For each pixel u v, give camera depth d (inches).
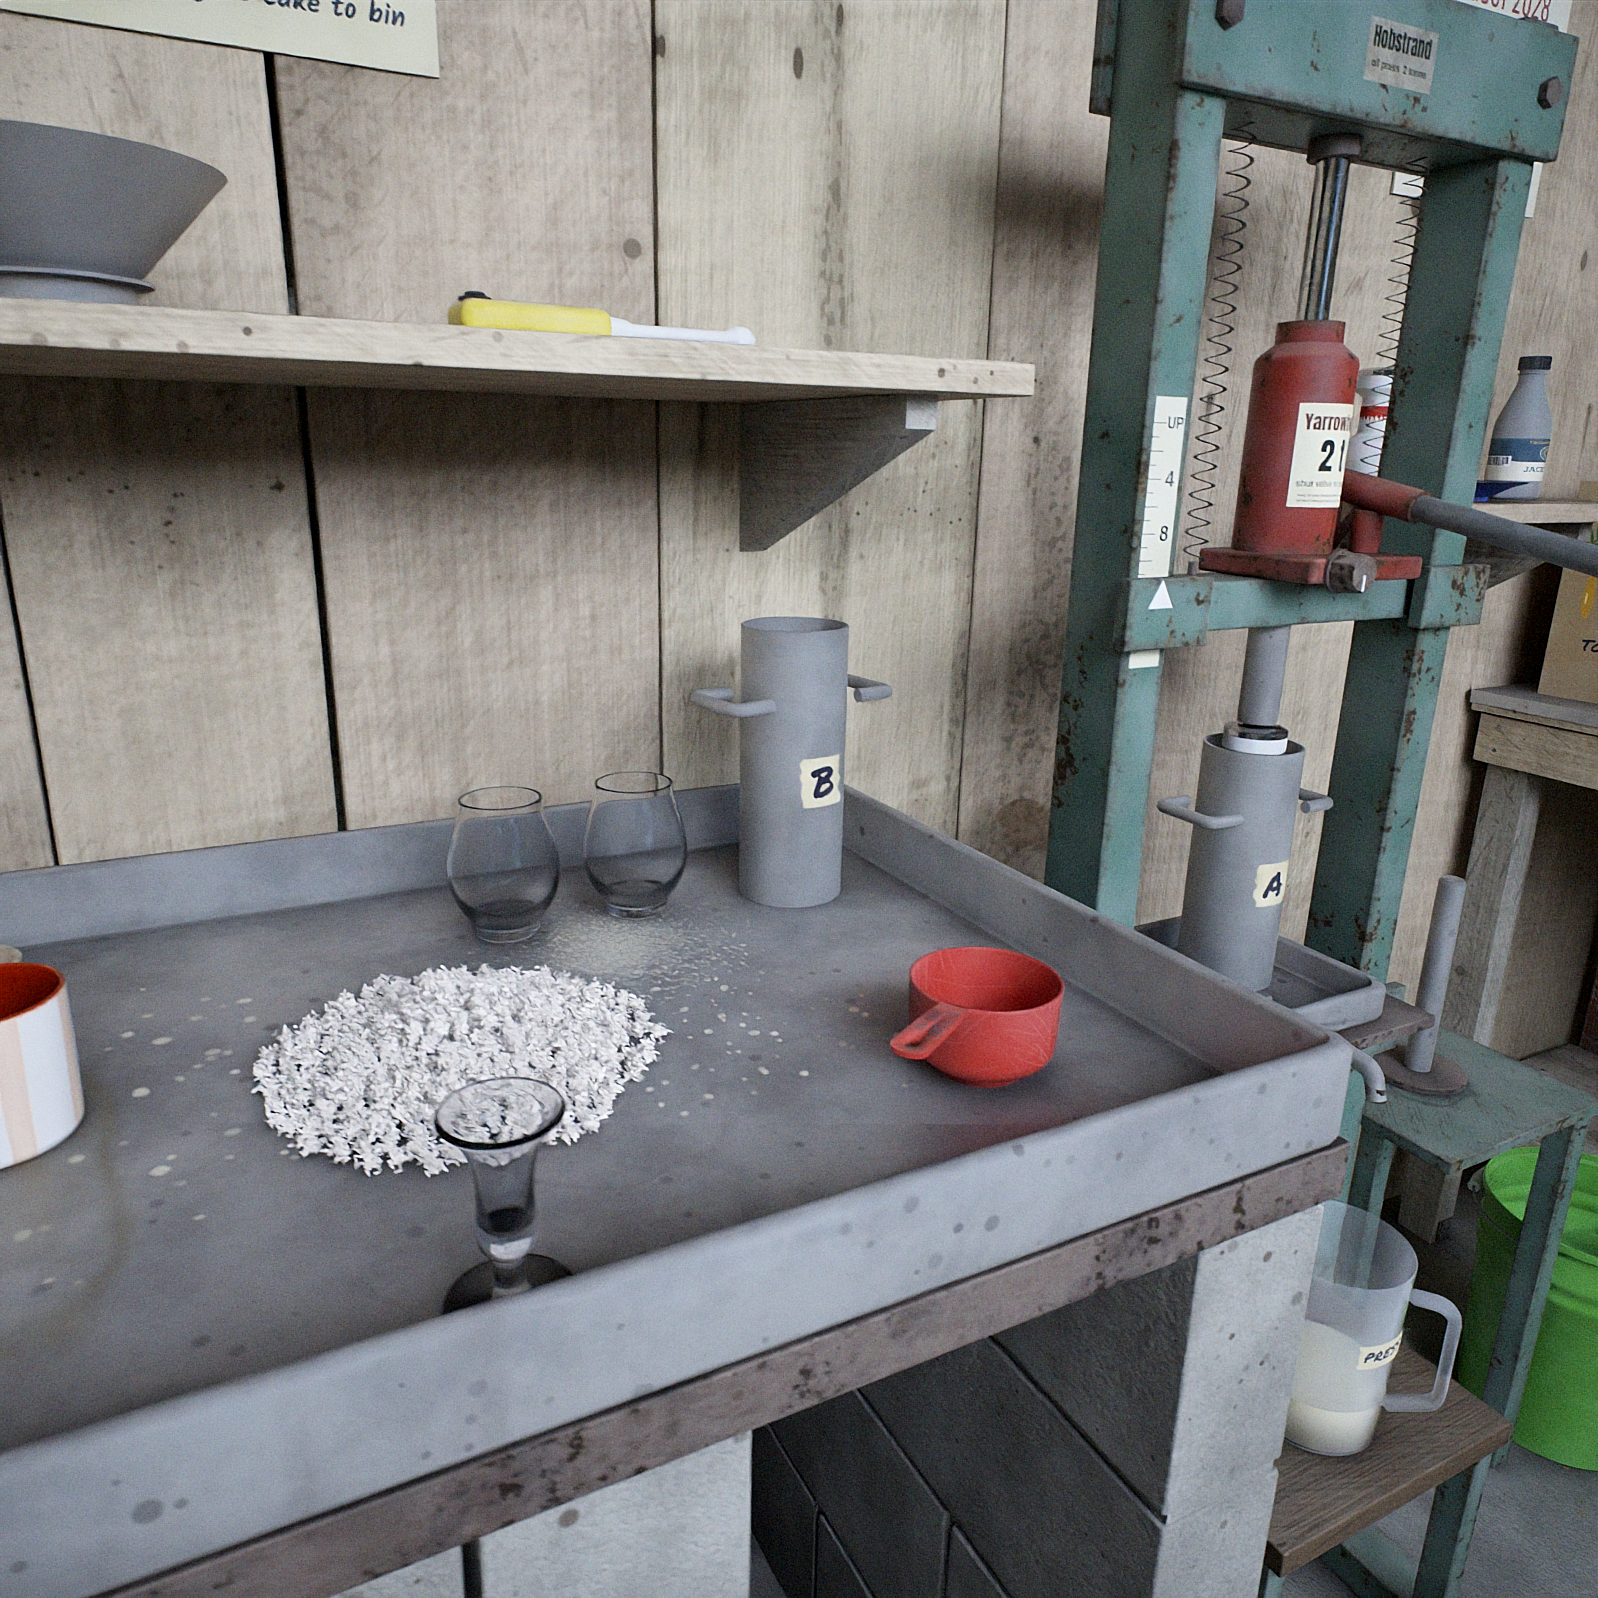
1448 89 36.33
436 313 36.66
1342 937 47.98
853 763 48.43
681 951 35.36
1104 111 34.83
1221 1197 24.82
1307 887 64.61
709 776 45.46
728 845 44.88
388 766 39.67
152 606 35.19
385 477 37.23
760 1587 49.97
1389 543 44.12
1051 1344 30.63
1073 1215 22.70
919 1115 26.84
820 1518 45.61
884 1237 20.47
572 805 41.83
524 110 36.31
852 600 46.36
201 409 34.45
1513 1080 53.43
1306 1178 26.12
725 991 32.80
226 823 37.76
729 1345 19.46
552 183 37.23
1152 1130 23.14
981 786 51.91
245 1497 16.07
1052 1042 27.79
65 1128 25.05
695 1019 31.16
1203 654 56.21
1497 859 67.31
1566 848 76.12
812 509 39.40
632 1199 23.64
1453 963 70.46
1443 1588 45.80
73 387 32.88
